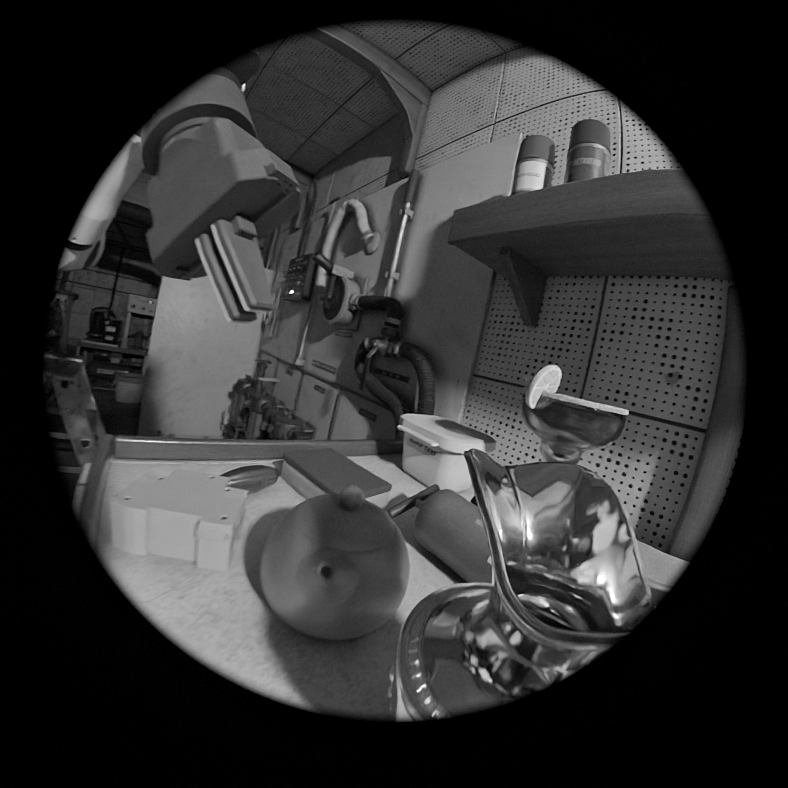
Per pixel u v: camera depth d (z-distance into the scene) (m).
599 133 0.379
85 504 0.163
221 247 0.181
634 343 0.417
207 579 0.174
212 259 0.185
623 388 0.421
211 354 1.662
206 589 0.166
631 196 0.283
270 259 1.907
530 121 0.592
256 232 0.197
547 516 0.099
